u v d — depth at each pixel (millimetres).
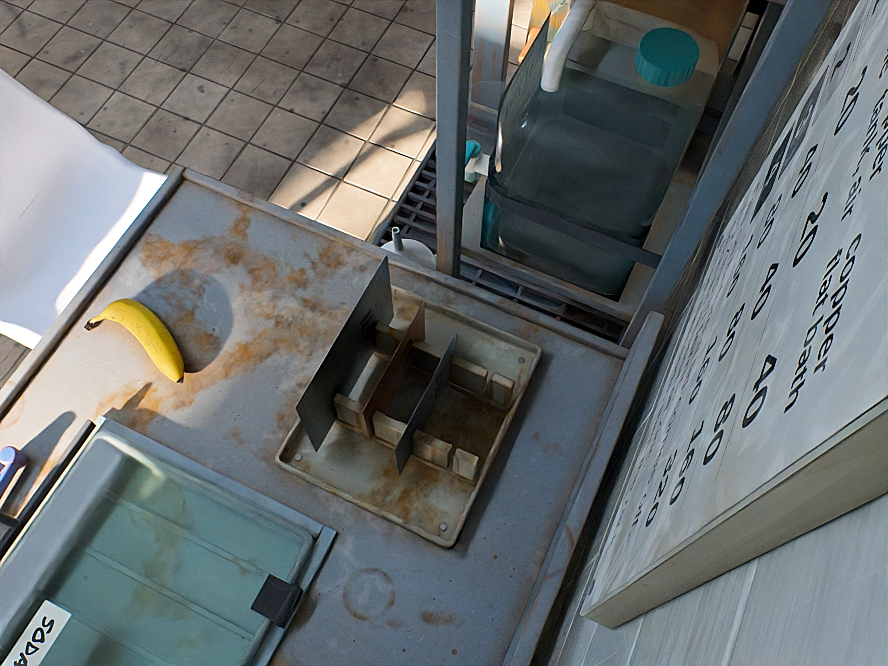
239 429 940
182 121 2309
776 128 735
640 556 343
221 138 2280
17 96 1447
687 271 1072
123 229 1614
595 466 799
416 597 855
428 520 887
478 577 865
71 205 1622
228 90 2364
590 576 688
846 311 196
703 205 725
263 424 943
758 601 236
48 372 971
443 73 731
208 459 923
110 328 999
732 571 275
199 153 2255
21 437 934
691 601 313
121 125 2300
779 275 300
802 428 191
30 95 1461
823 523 209
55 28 2473
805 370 210
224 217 1076
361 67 2410
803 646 191
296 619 844
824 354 199
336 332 999
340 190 2201
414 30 2479
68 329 998
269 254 1050
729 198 905
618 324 1302
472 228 1047
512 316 1011
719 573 283
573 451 930
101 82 2374
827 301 217
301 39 2458
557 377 973
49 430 938
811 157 341
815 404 189
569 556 759
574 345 993
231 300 1018
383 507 894
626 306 996
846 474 180
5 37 2454
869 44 318
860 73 311
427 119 2317
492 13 1282
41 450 927
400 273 1038
